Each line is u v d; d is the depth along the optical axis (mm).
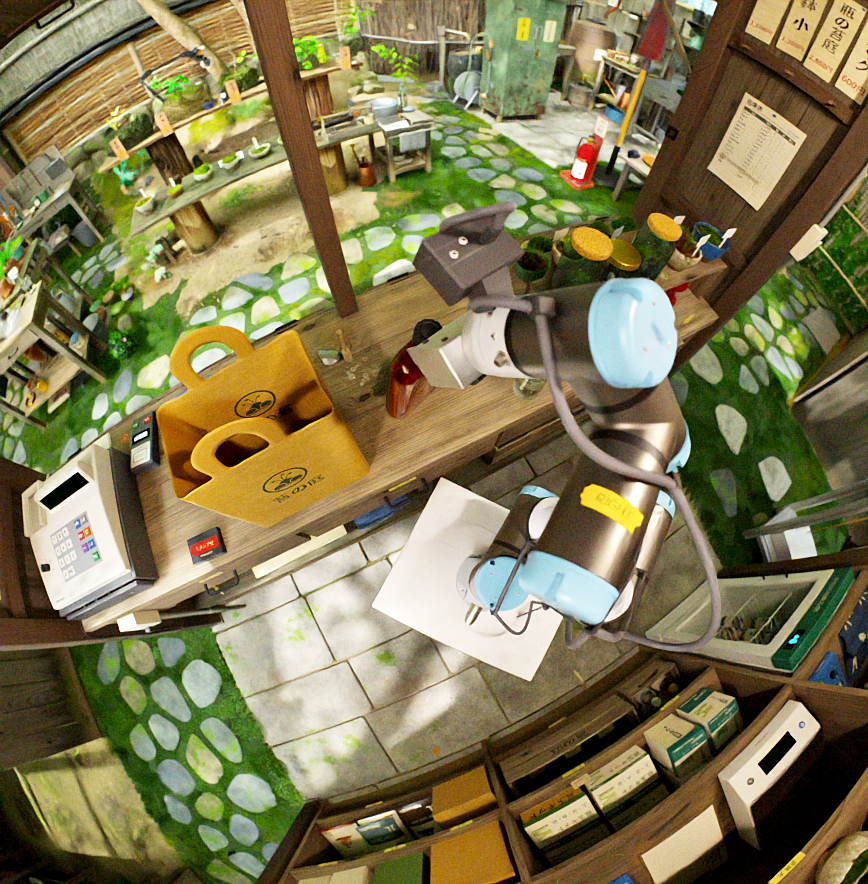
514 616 724
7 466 613
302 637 1439
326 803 1150
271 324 1944
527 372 251
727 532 1552
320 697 1353
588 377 204
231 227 2276
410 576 753
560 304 200
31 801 839
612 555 195
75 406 1814
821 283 2180
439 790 1025
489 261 238
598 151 2120
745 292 834
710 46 407
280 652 1414
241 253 2166
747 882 272
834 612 630
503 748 1196
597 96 2853
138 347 1925
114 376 1874
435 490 811
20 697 811
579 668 1385
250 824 1096
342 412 848
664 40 1143
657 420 218
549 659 1404
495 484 1652
